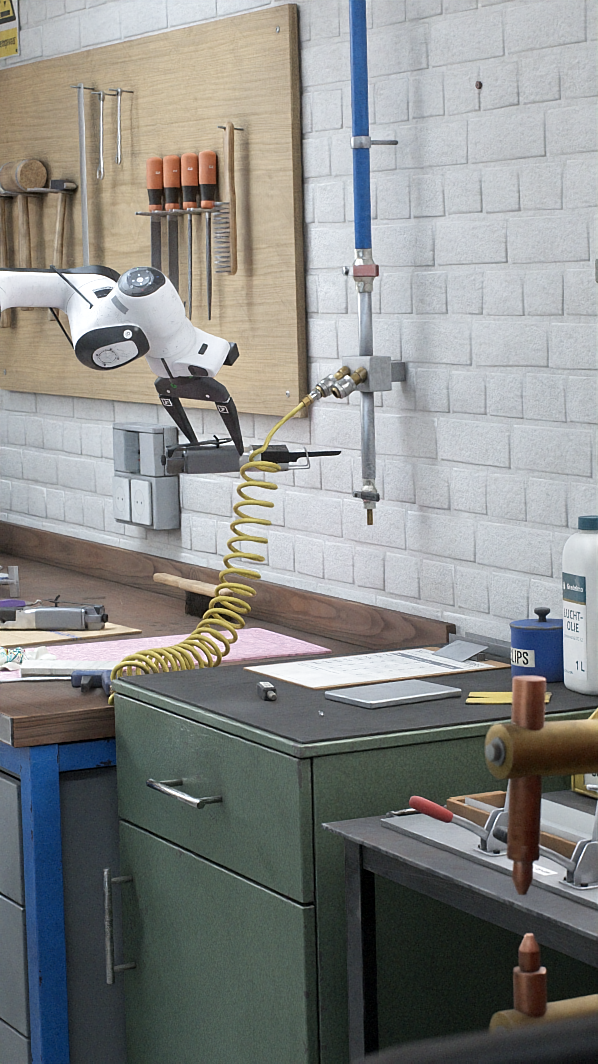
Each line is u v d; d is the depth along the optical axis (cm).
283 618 446.2
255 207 445.1
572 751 191.2
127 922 367.2
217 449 411.9
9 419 571.7
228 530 470.8
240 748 327.6
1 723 366.8
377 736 316.8
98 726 369.5
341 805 315.6
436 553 401.1
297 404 436.0
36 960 369.7
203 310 467.9
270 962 324.2
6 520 578.9
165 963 355.5
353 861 304.9
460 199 386.4
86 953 378.4
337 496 430.9
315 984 316.3
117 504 501.4
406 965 321.8
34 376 549.0
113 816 378.4
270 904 322.9
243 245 450.5
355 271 396.9
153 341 388.7
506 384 378.4
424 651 379.1
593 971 334.7
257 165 443.1
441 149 390.5
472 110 381.6
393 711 331.6
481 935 326.4
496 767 191.0
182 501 489.2
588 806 313.0
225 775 332.5
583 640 338.5
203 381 398.5
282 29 430.6
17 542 565.0
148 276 384.8
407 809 310.7
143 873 360.3
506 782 326.1
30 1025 374.1
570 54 356.2
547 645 349.6
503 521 382.6
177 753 346.2
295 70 429.8
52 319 523.8
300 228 432.8
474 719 324.3
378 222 410.8
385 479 415.1
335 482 430.4
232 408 402.3
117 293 384.4
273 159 437.3
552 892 271.3
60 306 395.5
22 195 536.1
